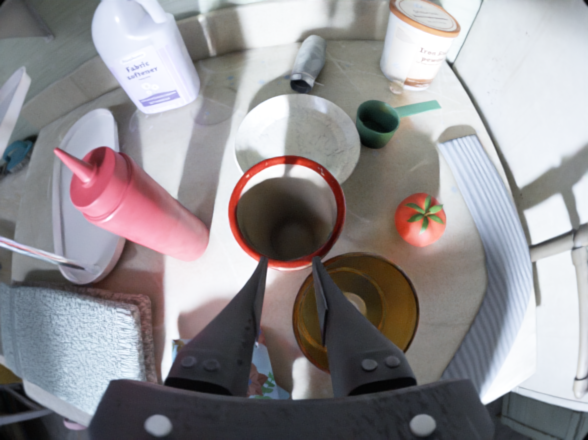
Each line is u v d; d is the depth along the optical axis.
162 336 0.261
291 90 0.352
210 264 0.284
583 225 0.161
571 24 0.108
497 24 0.259
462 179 0.294
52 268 0.289
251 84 0.359
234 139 0.304
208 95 0.358
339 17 0.337
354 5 0.312
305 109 0.328
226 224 0.297
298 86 0.347
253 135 0.320
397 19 0.249
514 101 0.301
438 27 0.231
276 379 0.245
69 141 0.341
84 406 0.175
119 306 0.217
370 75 0.358
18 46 0.182
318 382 0.242
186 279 0.280
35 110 0.329
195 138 0.335
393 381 0.058
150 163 0.328
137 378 0.197
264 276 0.138
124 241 0.280
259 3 0.303
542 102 0.236
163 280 0.281
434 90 0.348
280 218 0.264
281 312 0.267
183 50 0.280
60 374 0.185
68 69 0.304
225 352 0.069
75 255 0.278
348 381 0.061
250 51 0.386
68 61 0.288
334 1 0.305
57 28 0.210
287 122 0.326
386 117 0.308
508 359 0.227
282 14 0.324
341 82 0.354
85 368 0.190
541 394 0.230
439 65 0.295
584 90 0.143
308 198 0.226
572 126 0.189
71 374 0.186
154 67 0.266
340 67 0.364
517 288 0.246
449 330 0.249
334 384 0.074
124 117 0.361
